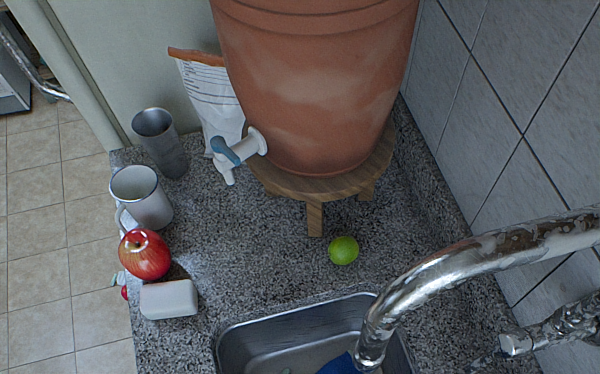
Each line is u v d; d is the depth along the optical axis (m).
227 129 0.608
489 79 0.416
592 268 0.352
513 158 0.413
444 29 0.469
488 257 0.143
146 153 0.702
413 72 0.570
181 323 0.584
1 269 1.655
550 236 0.144
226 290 0.603
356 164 0.507
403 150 0.648
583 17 0.296
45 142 1.903
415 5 0.359
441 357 0.560
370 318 0.181
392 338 0.641
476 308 0.553
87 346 1.528
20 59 0.601
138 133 0.613
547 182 0.376
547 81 0.344
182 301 0.561
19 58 0.600
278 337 0.703
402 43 0.377
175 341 0.575
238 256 0.624
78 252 1.679
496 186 0.454
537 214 0.401
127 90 0.658
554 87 0.338
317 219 0.588
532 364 0.470
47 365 1.503
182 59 0.540
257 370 0.751
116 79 0.638
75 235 1.710
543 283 0.420
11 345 1.534
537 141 0.374
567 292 0.390
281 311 0.617
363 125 0.435
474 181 0.495
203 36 0.615
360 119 0.422
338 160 0.479
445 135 0.532
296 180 0.516
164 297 0.564
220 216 0.651
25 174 1.834
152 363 0.563
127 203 0.572
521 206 0.421
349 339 0.770
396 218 0.644
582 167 0.333
